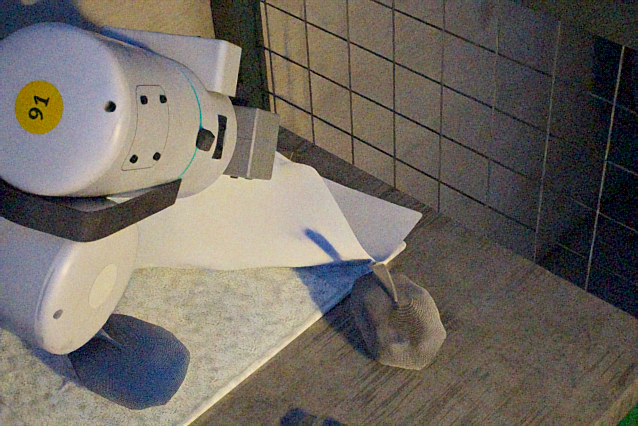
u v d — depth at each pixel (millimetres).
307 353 916
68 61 604
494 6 1665
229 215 961
